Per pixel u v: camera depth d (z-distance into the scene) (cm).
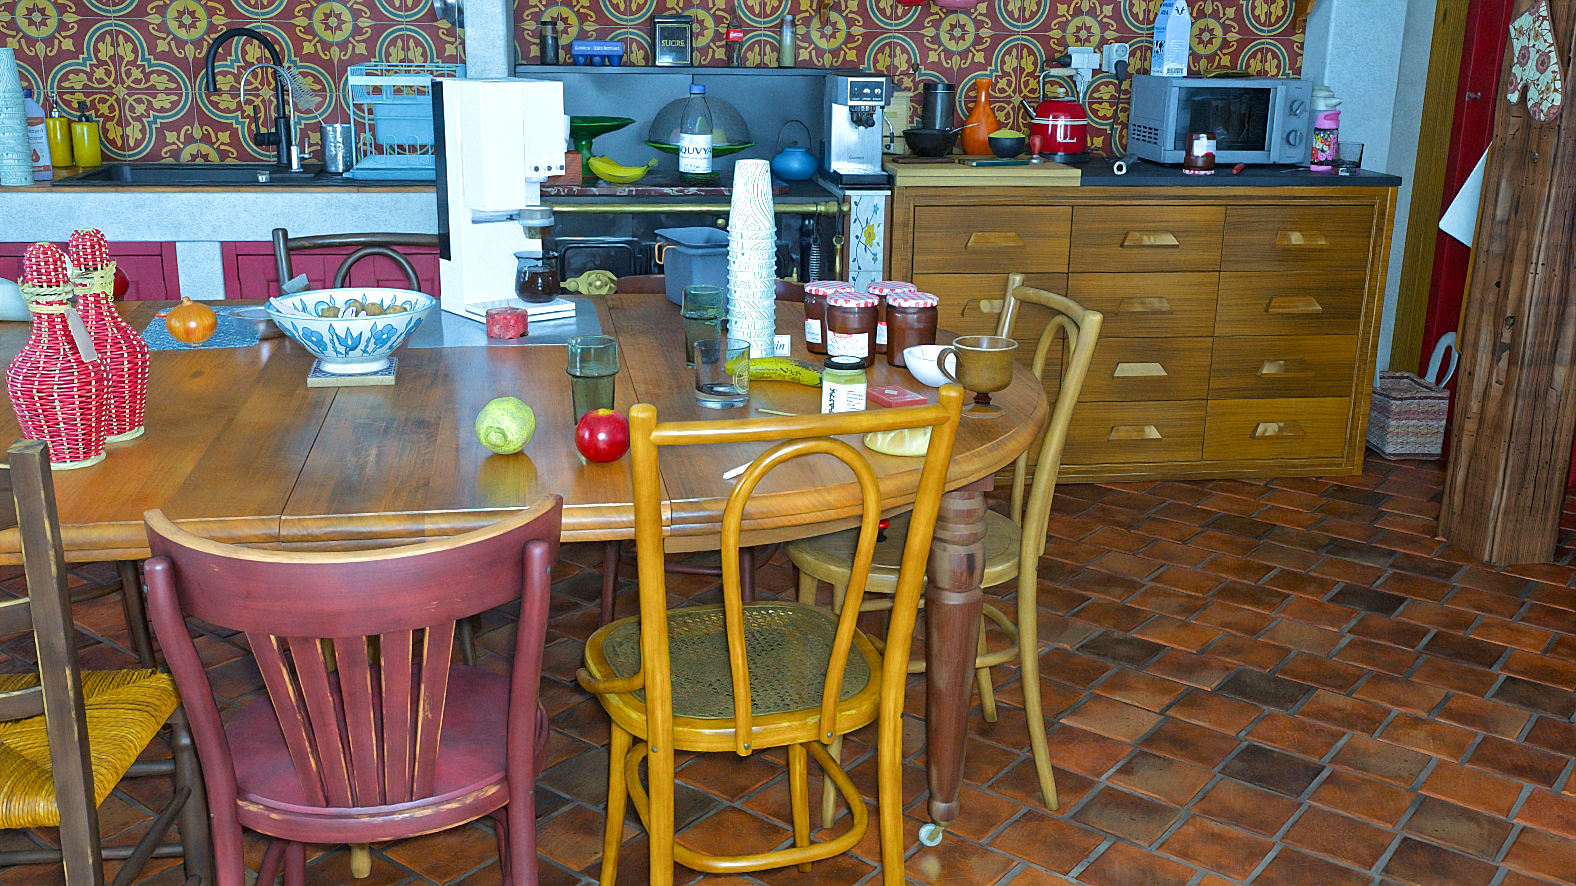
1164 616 345.1
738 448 200.6
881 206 409.2
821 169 433.8
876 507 177.2
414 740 179.4
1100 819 257.2
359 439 201.6
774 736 189.1
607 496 179.9
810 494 183.6
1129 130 469.0
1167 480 445.9
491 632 330.7
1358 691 308.0
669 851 188.5
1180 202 422.8
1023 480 267.2
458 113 271.5
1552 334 365.9
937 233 415.6
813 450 170.6
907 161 419.7
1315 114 449.4
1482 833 254.8
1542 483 377.4
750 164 236.1
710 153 403.8
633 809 257.4
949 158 423.4
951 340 269.6
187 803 207.9
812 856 193.9
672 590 355.1
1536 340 365.8
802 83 442.7
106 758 179.9
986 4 455.2
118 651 316.1
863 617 290.5
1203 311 433.8
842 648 185.1
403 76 398.4
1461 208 386.1
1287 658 324.7
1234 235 428.7
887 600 277.0
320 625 152.0
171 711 198.1
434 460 192.9
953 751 239.4
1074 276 425.0
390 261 392.2
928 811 245.0
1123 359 434.3
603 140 438.7
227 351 251.0
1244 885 239.2
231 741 180.6
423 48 434.7
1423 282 523.9
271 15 426.2
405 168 421.3
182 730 205.2
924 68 457.7
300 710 160.4
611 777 221.9
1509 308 371.0
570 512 175.7
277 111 424.0
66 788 170.0
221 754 166.7
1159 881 239.1
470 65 380.7
